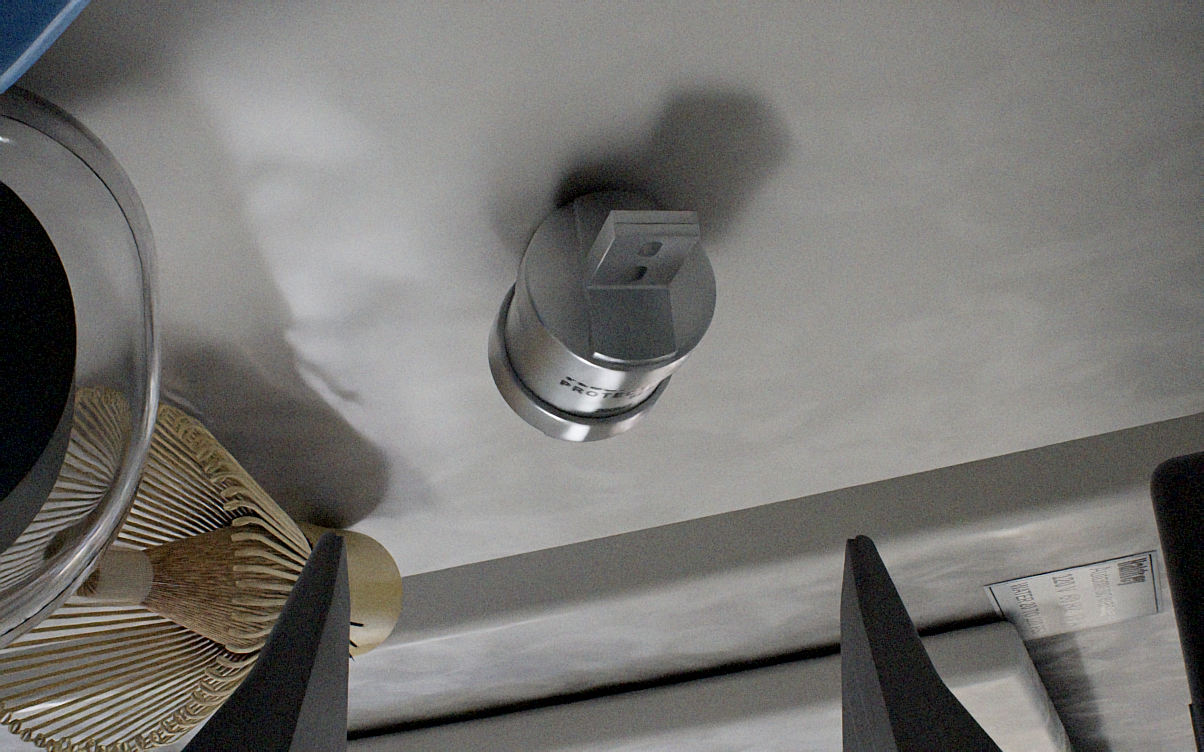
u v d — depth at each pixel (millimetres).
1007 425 420
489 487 418
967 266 337
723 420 396
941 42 263
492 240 306
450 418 377
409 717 626
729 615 547
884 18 256
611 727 610
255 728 207
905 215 314
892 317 355
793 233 316
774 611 549
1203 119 293
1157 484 284
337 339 335
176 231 290
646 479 425
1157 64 275
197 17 236
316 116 263
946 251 330
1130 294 357
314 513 421
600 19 249
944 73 271
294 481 400
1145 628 637
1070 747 792
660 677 612
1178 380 406
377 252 305
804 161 293
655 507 445
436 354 346
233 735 206
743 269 327
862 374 380
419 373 354
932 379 388
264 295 315
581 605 524
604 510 443
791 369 373
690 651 583
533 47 253
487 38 250
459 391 364
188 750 204
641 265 280
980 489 499
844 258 328
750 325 350
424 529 441
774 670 601
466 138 274
